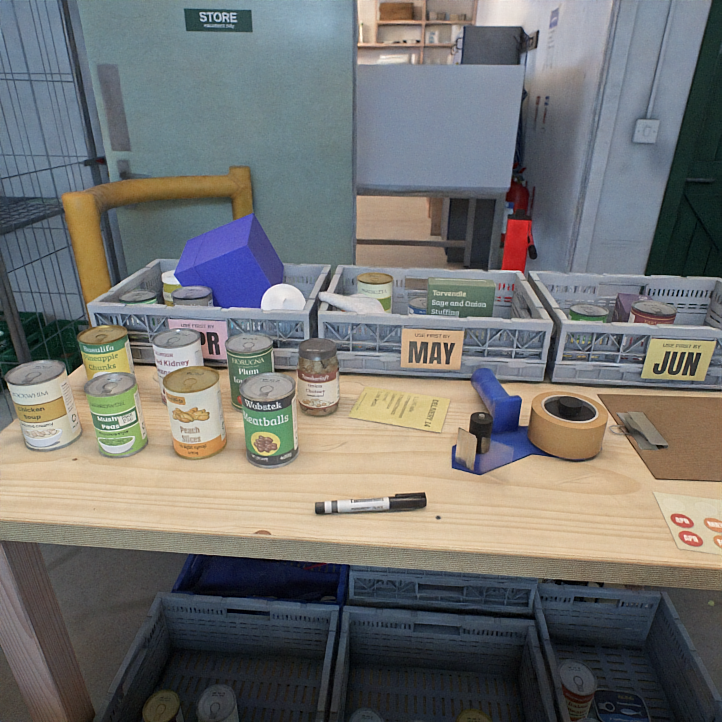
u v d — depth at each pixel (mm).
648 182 2251
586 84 2505
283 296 965
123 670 1029
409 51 7452
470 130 2966
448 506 678
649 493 704
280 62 2050
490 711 1141
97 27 1957
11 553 737
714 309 1143
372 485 712
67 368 2170
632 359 942
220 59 2031
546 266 3060
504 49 4038
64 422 772
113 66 2013
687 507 679
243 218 1116
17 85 2282
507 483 719
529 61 3743
